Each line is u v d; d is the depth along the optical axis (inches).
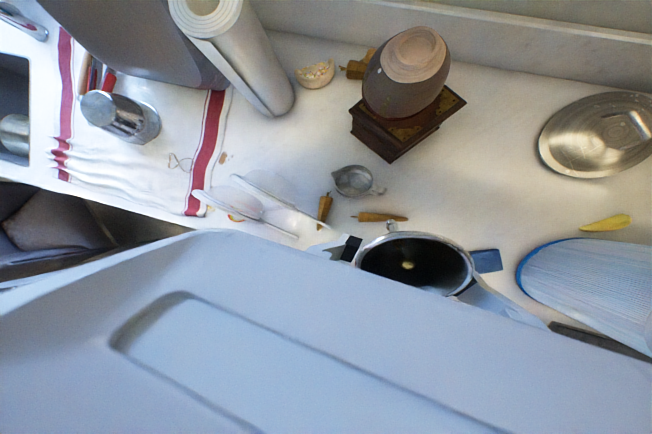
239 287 1.98
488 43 11.76
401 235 3.11
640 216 13.87
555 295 12.78
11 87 23.81
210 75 13.51
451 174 15.04
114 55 13.42
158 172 18.54
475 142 14.38
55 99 18.48
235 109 16.35
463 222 15.63
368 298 2.17
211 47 8.97
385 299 2.21
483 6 10.30
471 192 15.10
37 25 16.70
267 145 16.59
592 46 10.56
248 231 18.52
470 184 15.00
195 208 18.75
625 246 11.61
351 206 16.64
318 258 2.81
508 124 13.86
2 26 17.79
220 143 17.02
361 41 13.79
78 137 19.00
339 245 3.86
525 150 14.04
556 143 13.24
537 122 13.60
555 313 16.07
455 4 10.52
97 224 50.49
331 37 14.08
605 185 13.79
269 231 18.21
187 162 17.92
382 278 2.64
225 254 2.46
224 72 10.96
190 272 2.05
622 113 11.38
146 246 2.18
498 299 3.10
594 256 11.81
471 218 15.49
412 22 11.63
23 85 24.50
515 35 10.95
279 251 2.76
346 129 15.45
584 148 12.77
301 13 12.79
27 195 43.69
